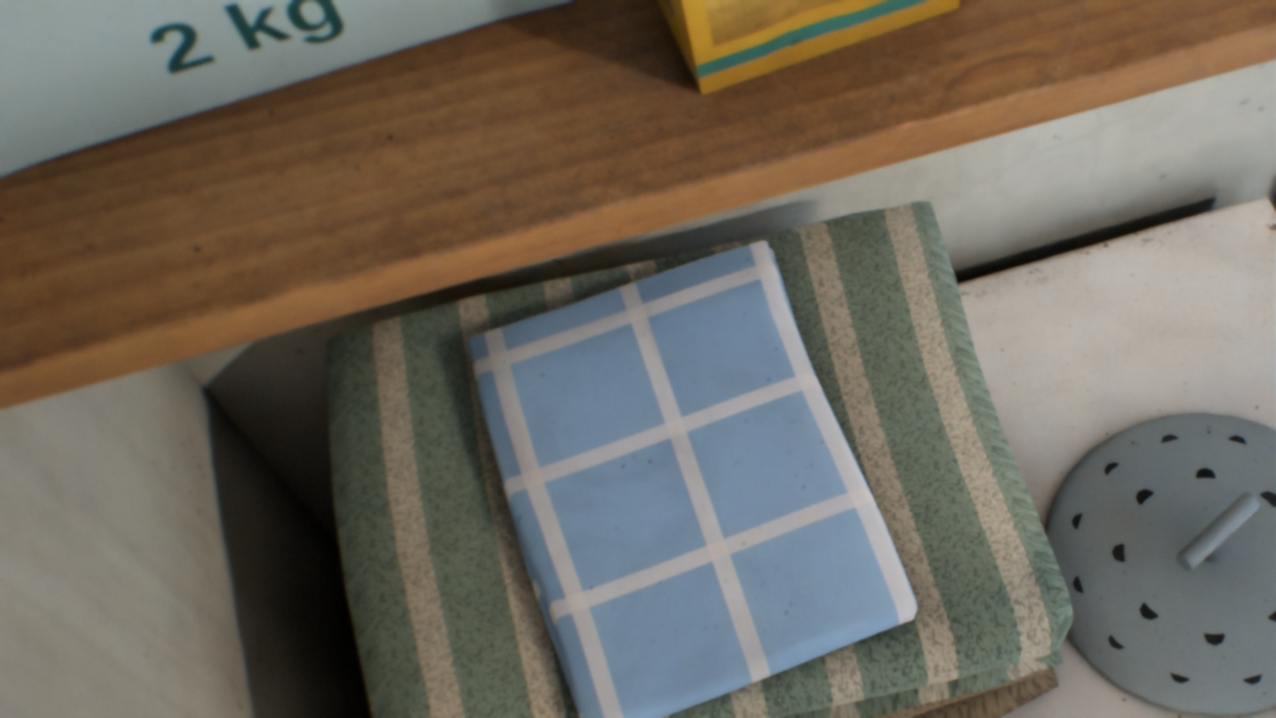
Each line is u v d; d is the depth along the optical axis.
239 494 0.912
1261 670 0.906
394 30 0.523
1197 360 1.001
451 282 0.512
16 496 0.619
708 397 0.804
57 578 0.633
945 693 0.815
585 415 0.800
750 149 0.515
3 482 0.611
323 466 1.018
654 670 0.743
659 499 0.780
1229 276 1.028
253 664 0.842
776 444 0.793
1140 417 0.984
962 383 0.826
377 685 0.759
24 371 0.482
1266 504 0.949
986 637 0.775
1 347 0.483
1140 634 0.914
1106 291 1.023
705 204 0.520
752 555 0.767
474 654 0.761
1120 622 0.918
